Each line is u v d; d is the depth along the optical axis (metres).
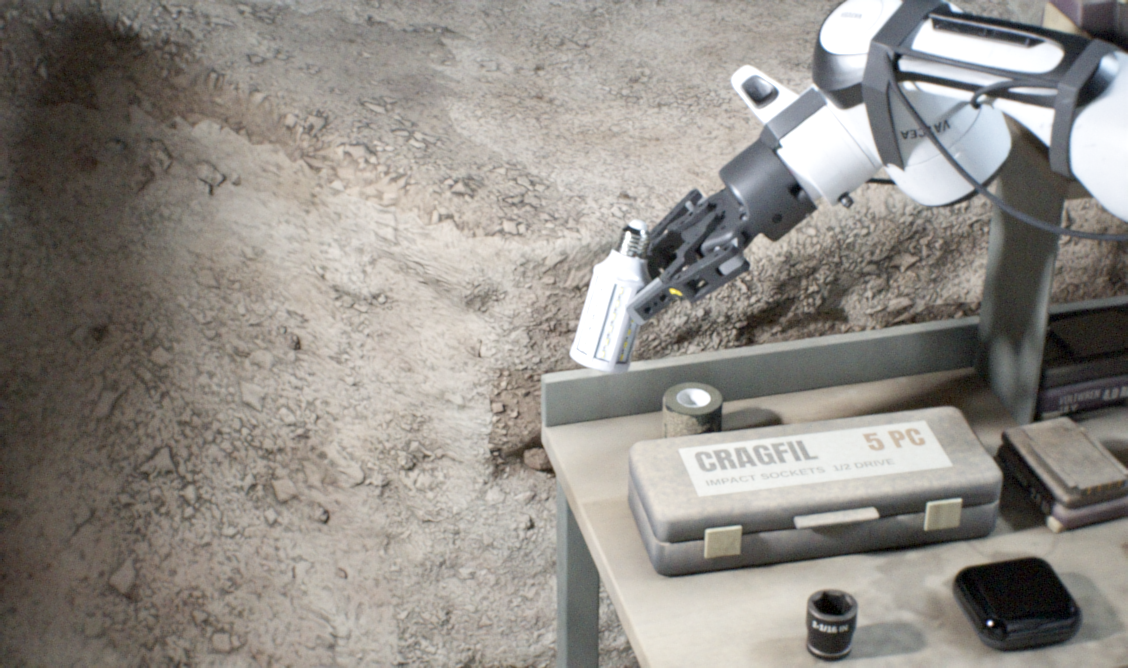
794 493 1.707
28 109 2.107
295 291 2.112
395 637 2.230
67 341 2.219
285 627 2.265
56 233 2.170
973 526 1.751
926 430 1.787
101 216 2.166
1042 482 1.783
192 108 2.053
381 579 2.212
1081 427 1.907
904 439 1.775
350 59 2.152
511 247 1.920
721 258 1.628
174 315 2.209
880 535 1.734
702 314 2.021
